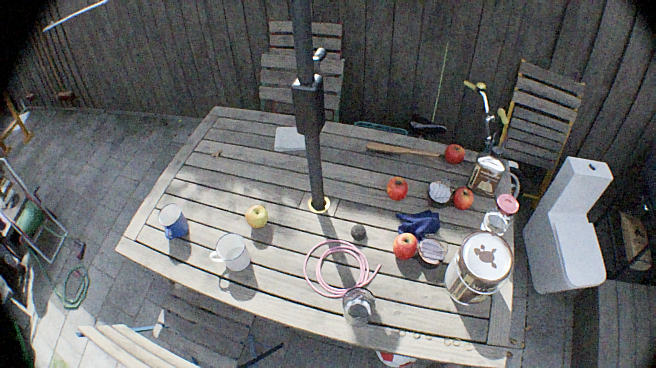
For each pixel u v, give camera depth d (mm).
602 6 942
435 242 922
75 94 2673
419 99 1808
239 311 1093
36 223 1534
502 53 1403
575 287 1214
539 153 1628
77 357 1264
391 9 1419
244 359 1406
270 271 911
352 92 1908
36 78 2588
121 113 2700
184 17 1700
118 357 620
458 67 1564
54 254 1672
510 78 1495
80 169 2237
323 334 799
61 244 1741
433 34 1461
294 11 545
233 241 925
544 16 1141
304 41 598
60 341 1300
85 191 2074
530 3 1123
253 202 1060
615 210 1863
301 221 1014
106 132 2531
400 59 1640
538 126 1536
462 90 1666
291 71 1771
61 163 2312
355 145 1215
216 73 2042
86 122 2694
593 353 1095
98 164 2260
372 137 1241
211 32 1771
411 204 1049
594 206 1929
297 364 1402
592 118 1469
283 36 1654
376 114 1989
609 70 1189
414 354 758
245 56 1878
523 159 1687
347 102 1978
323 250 952
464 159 1171
